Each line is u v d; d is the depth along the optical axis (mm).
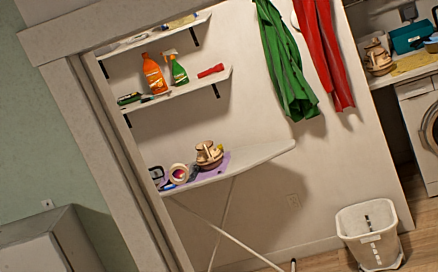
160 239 1375
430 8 4402
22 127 1294
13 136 1305
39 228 1277
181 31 3685
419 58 3992
